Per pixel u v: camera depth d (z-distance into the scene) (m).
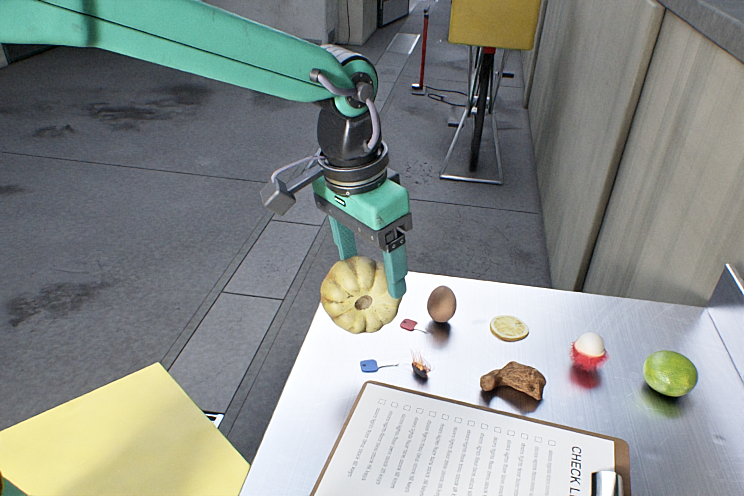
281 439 0.640
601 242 1.762
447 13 7.551
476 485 0.602
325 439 0.644
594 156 1.870
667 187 1.264
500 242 2.791
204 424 0.789
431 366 0.752
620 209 1.604
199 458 0.743
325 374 0.728
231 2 5.161
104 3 0.345
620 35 1.855
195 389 1.884
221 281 2.382
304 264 2.525
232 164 3.319
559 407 0.707
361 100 0.496
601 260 1.735
